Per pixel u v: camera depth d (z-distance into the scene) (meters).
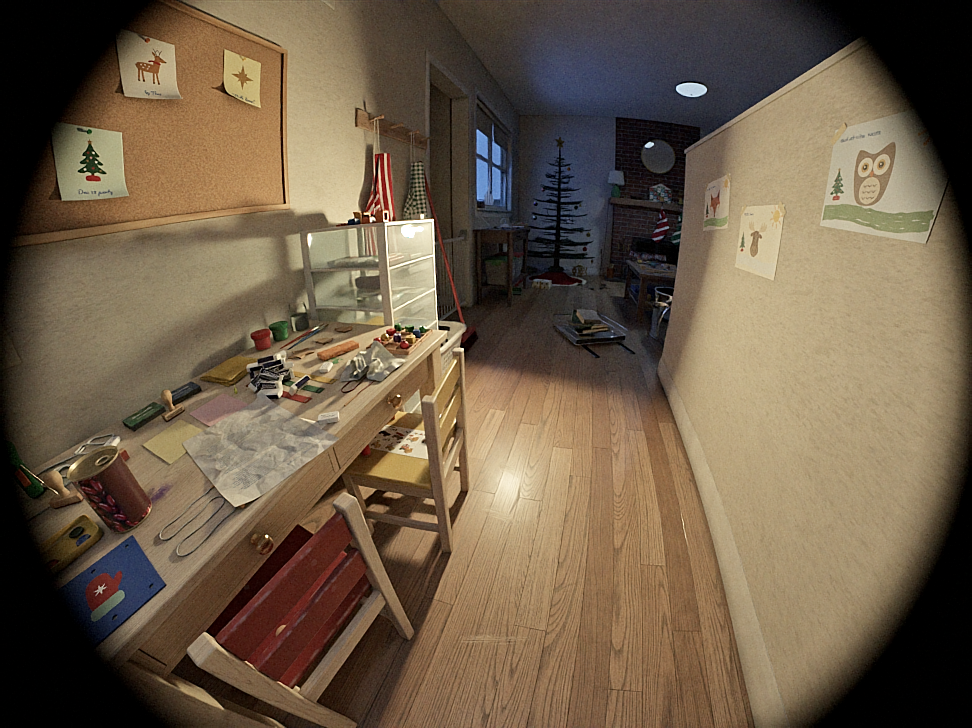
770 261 0.713
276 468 0.444
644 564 0.795
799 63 1.502
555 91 3.299
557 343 2.387
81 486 0.228
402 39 1.354
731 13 1.254
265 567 0.487
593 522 0.964
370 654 0.566
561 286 4.235
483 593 0.749
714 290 1.135
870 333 0.362
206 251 0.731
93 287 0.440
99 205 0.412
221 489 0.381
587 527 0.947
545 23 1.812
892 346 0.314
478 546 0.896
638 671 0.515
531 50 2.286
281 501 0.454
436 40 1.691
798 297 0.587
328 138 1.108
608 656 0.562
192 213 0.643
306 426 0.553
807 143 0.484
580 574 0.791
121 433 0.458
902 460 0.272
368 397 0.657
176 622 0.241
